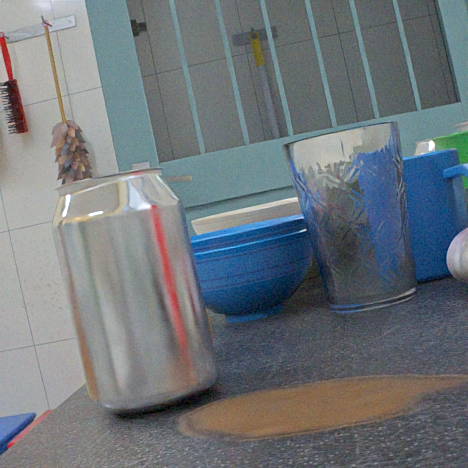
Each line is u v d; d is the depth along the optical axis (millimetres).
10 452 388
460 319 483
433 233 648
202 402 417
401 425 310
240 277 630
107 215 402
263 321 640
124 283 403
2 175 2422
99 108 2384
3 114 2413
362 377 397
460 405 318
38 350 2439
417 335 466
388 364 413
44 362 2439
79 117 2391
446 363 388
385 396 354
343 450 297
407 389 357
